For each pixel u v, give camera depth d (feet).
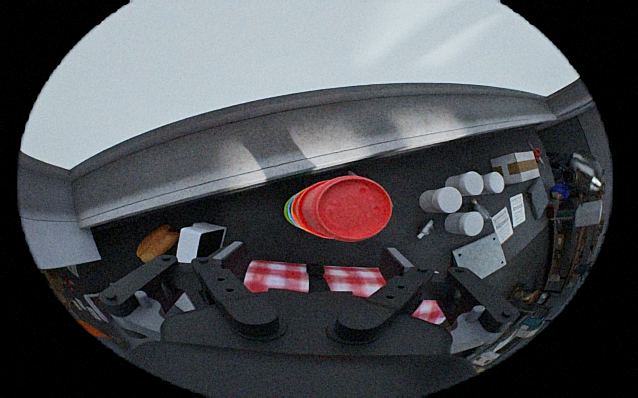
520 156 1.634
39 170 0.485
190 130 1.111
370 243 1.676
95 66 0.320
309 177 1.635
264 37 0.602
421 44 0.785
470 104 1.479
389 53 0.871
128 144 0.972
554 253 4.790
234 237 1.562
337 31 0.644
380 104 1.335
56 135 0.480
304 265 1.280
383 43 0.770
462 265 1.617
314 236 1.637
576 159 2.287
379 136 1.284
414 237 1.729
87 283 1.152
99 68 0.350
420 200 1.780
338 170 1.663
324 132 1.245
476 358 1.542
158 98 0.760
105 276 1.263
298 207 0.765
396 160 1.837
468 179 1.595
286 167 1.180
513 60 0.855
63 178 0.819
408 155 1.863
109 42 0.248
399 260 0.343
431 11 0.472
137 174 1.061
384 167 1.810
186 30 0.417
